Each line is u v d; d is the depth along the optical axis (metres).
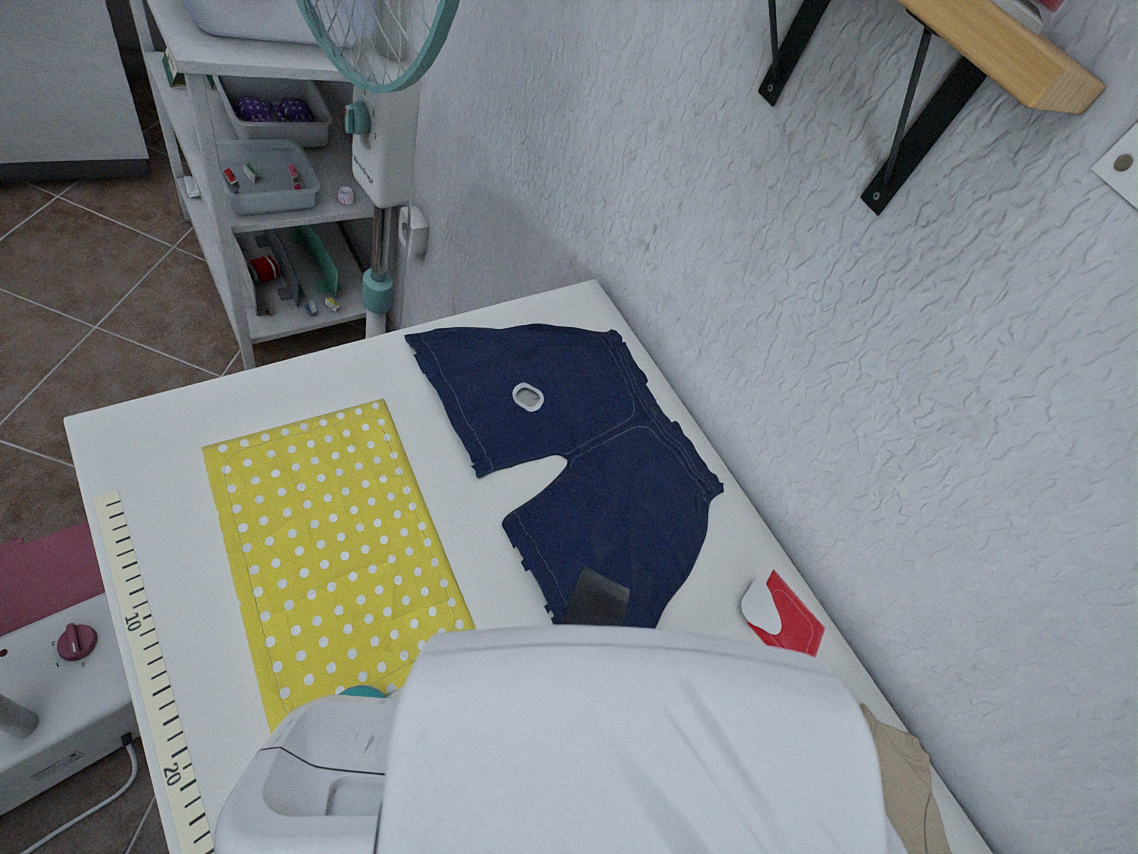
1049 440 0.420
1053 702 0.467
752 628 0.560
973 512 0.477
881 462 0.531
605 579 0.243
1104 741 0.445
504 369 0.603
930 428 0.487
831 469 0.577
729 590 0.577
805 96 0.496
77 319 1.271
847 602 0.605
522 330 0.658
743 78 0.538
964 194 0.421
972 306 0.437
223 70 0.841
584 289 0.754
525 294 0.957
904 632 0.559
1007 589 0.472
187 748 0.340
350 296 1.462
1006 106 0.389
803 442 0.596
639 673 0.062
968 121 0.408
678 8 0.573
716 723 0.060
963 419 0.464
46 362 1.194
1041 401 0.418
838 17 0.457
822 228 0.516
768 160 0.540
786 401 0.599
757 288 0.590
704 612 0.550
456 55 0.927
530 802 0.057
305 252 1.481
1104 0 0.338
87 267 1.350
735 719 0.060
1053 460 0.422
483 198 0.982
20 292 1.252
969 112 0.406
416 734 0.058
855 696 0.569
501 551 0.498
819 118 0.491
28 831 0.827
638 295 0.738
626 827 0.057
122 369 1.251
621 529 0.555
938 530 0.505
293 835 0.113
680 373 0.715
